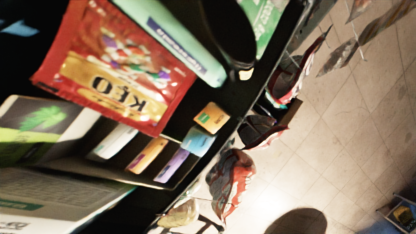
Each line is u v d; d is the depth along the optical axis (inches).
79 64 7.16
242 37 6.24
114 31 7.06
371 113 66.78
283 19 10.63
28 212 7.53
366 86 60.43
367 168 82.29
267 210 67.63
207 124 9.02
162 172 10.79
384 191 99.88
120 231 11.89
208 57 7.33
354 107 62.03
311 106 54.75
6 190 7.81
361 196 92.28
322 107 56.53
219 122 9.14
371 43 54.99
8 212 7.31
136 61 7.43
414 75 67.58
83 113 8.43
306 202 75.19
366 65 57.15
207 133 9.55
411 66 65.15
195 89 10.35
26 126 7.41
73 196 8.65
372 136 72.98
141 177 10.99
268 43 10.72
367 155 77.56
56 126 8.06
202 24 9.57
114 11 6.97
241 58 6.41
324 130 60.83
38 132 7.80
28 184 8.28
